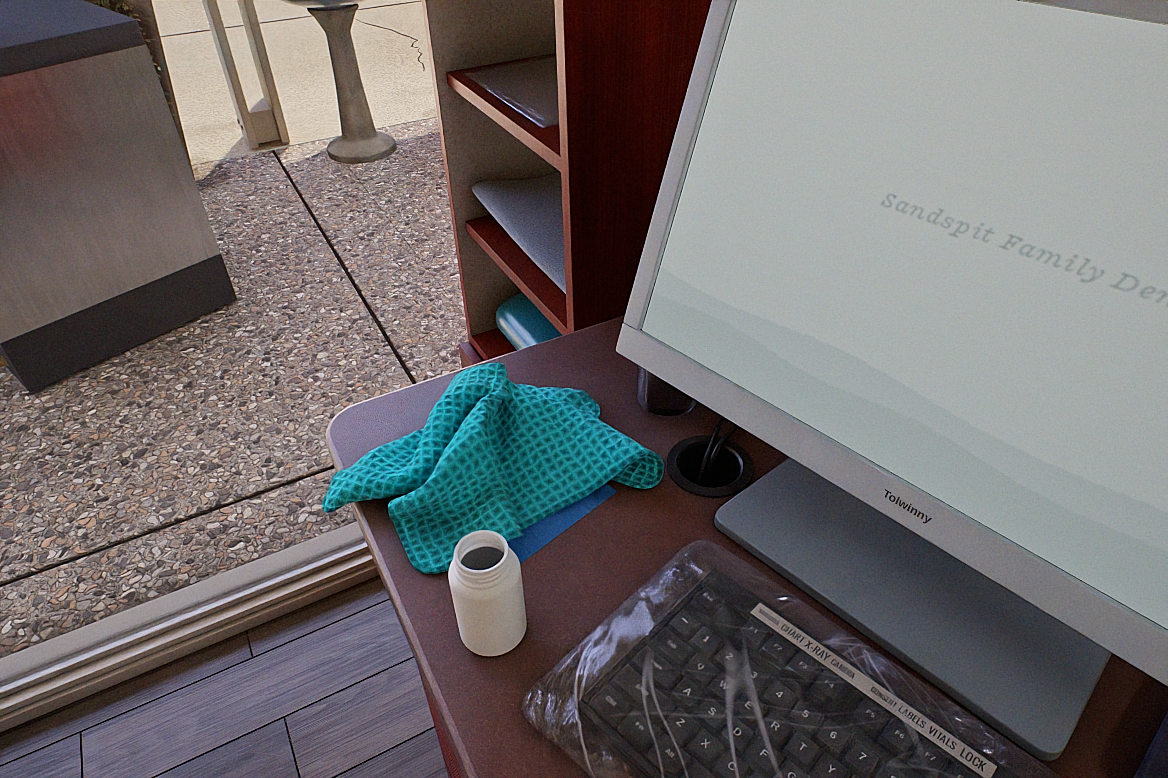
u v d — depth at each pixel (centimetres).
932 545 58.6
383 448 67.3
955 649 51.8
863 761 45.0
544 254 99.8
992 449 44.4
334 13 301.5
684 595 57.0
